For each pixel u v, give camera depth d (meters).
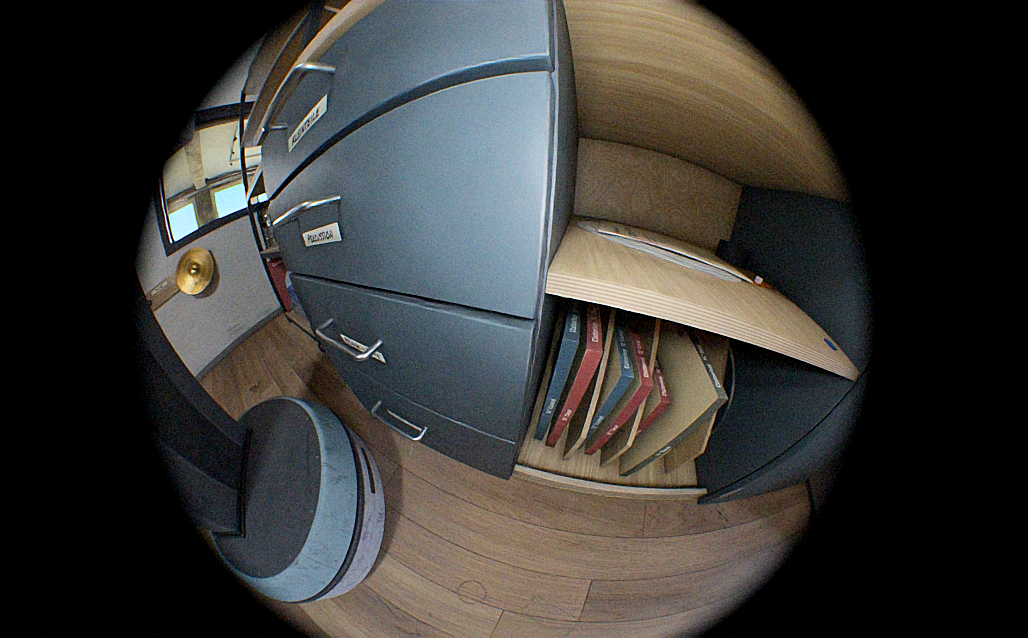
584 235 0.255
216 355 0.584
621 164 0.434
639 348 0.351
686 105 0.118
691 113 0.130
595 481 0.397
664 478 0.358
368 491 0.312
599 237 0.254
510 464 0.323
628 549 0.266
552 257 0.148
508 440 0.260
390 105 0.081
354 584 0.131
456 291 0.142
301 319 0.967
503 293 0.129
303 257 0.210
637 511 0.355
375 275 0.165
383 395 0.358
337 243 0.162
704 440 0.281
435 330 0.174
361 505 0.260
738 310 0.099
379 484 0.378
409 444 0.560
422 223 0.120
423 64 0.055
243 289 0.810
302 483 0.207
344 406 0.638
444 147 0.087
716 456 0.290
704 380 0.225
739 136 0.103
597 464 0.436
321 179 0.124
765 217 0.212
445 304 0.166
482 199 0.100
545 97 0.059
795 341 0.062
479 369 0.182
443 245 0.124
